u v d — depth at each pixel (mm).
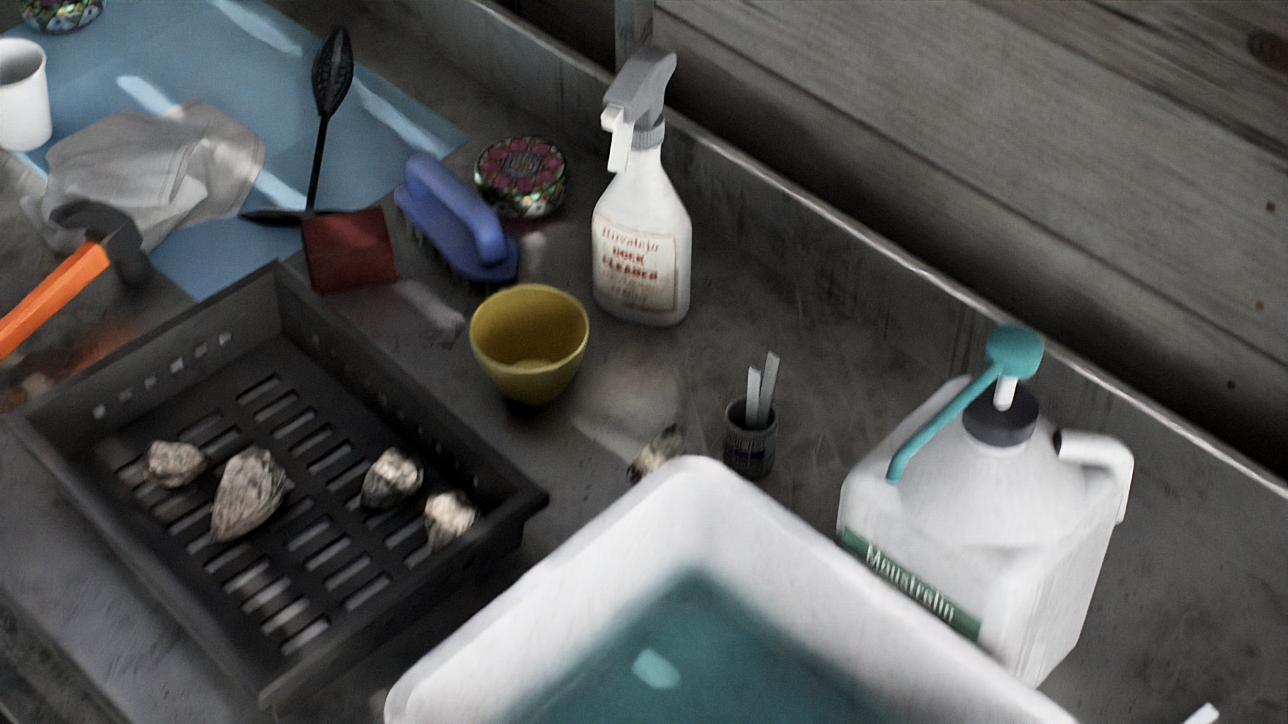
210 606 1369
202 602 1371
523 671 1244
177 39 1872
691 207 1677
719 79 1716
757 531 1264
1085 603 1282
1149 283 1456
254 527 1415
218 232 1666
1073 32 1373
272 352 1555
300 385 1528
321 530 1425
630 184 1484
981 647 1186
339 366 1515
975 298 1469
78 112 1788
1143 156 1389
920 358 1551
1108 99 1384
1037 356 1104
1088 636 1358
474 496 1431
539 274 1630
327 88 1765
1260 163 1313
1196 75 1312
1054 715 1137
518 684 1247
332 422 1499
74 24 1860
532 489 1366
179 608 1290
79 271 1549
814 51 1597
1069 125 1427
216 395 1519
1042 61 1411
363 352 1468
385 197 1702
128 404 1488
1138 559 1408
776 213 1587
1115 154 1408
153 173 1679
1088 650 1349
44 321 1540
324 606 1369
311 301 1506
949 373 1533
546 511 1440
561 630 1257
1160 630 1362
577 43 1852
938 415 1077
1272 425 1443
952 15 1454
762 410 1449
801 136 1673
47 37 1874
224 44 1866
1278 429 1440
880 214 1652
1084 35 1367
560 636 1260
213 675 1331
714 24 1677
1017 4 1398
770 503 1256
